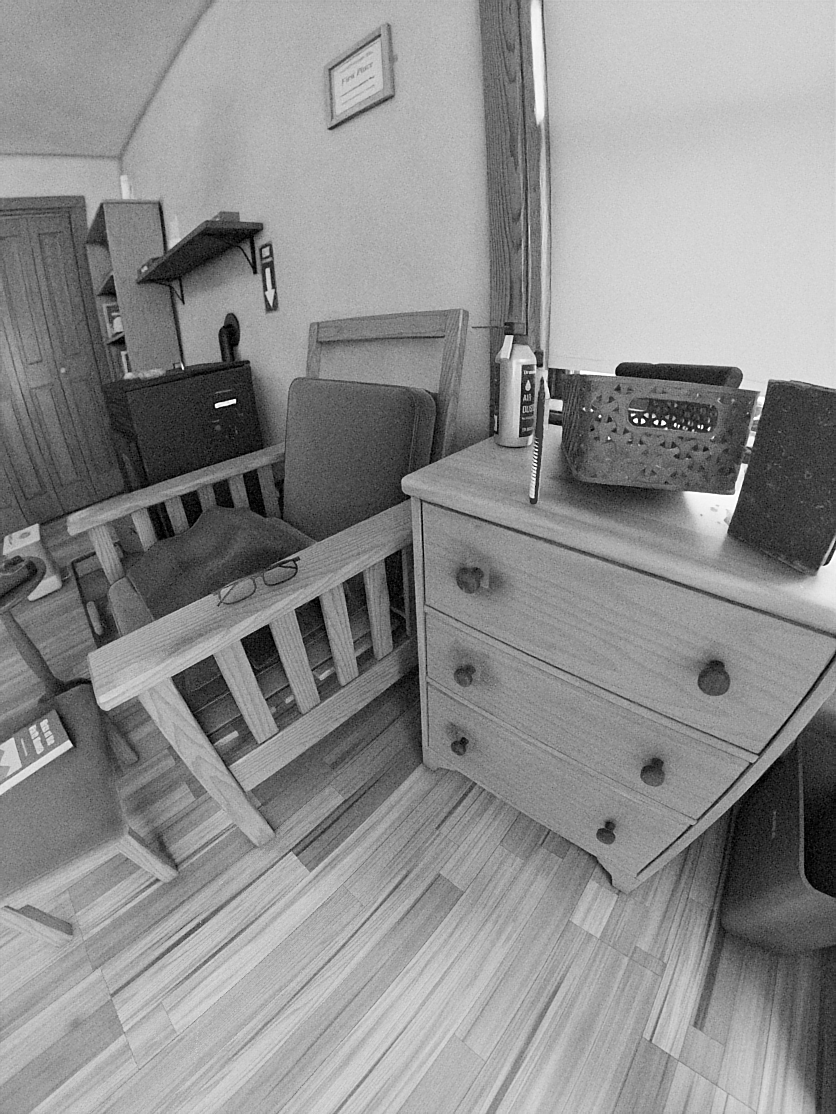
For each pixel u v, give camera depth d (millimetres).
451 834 702
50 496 2206
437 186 729
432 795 788
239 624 486
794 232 423
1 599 648
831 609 233
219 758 546
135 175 1748
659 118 472
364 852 673
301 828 718
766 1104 220
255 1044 357
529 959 470
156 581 822
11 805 449
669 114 459
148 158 1569
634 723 416
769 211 434
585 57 487
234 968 458
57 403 2111
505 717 580
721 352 579
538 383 663
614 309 680
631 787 451
